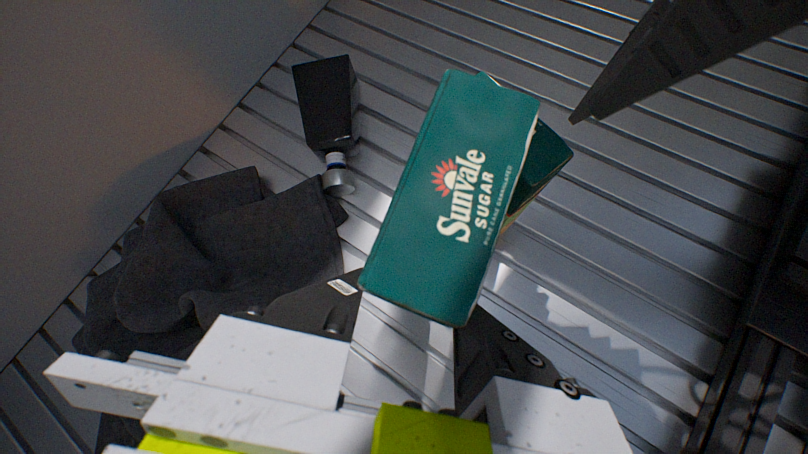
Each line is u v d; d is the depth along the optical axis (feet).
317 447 0.229
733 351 0.929
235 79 1.413
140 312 0.991
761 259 1.018
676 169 1.151
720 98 1.216
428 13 1.525
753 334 0.902
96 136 1.082
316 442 0.232
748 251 1.040
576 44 1.370
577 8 1.429
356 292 0.428
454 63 1.444
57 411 1.169
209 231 1.189
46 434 1.124
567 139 1.242
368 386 1.049
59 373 0.255
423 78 1.442
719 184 1.117
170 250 1.062
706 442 0.869
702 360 0.962
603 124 1.252
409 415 0.234
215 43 1.258
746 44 0.210
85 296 1.273
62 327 1.243
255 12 1.331
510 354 0.380
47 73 0.904
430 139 0.341
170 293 1.081
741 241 1.051
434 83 1.427
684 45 0.232
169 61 1.152
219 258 1.212
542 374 0.357
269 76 1.520
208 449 0.236
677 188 1.133
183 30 1.139
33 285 1.156
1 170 0.927
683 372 0.958
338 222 1.225
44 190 1.038
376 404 0.316
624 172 1.170
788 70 1.221
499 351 0.388
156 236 1.057
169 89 1.202
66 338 1.227
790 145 1.130
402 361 1.060
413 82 1.409
